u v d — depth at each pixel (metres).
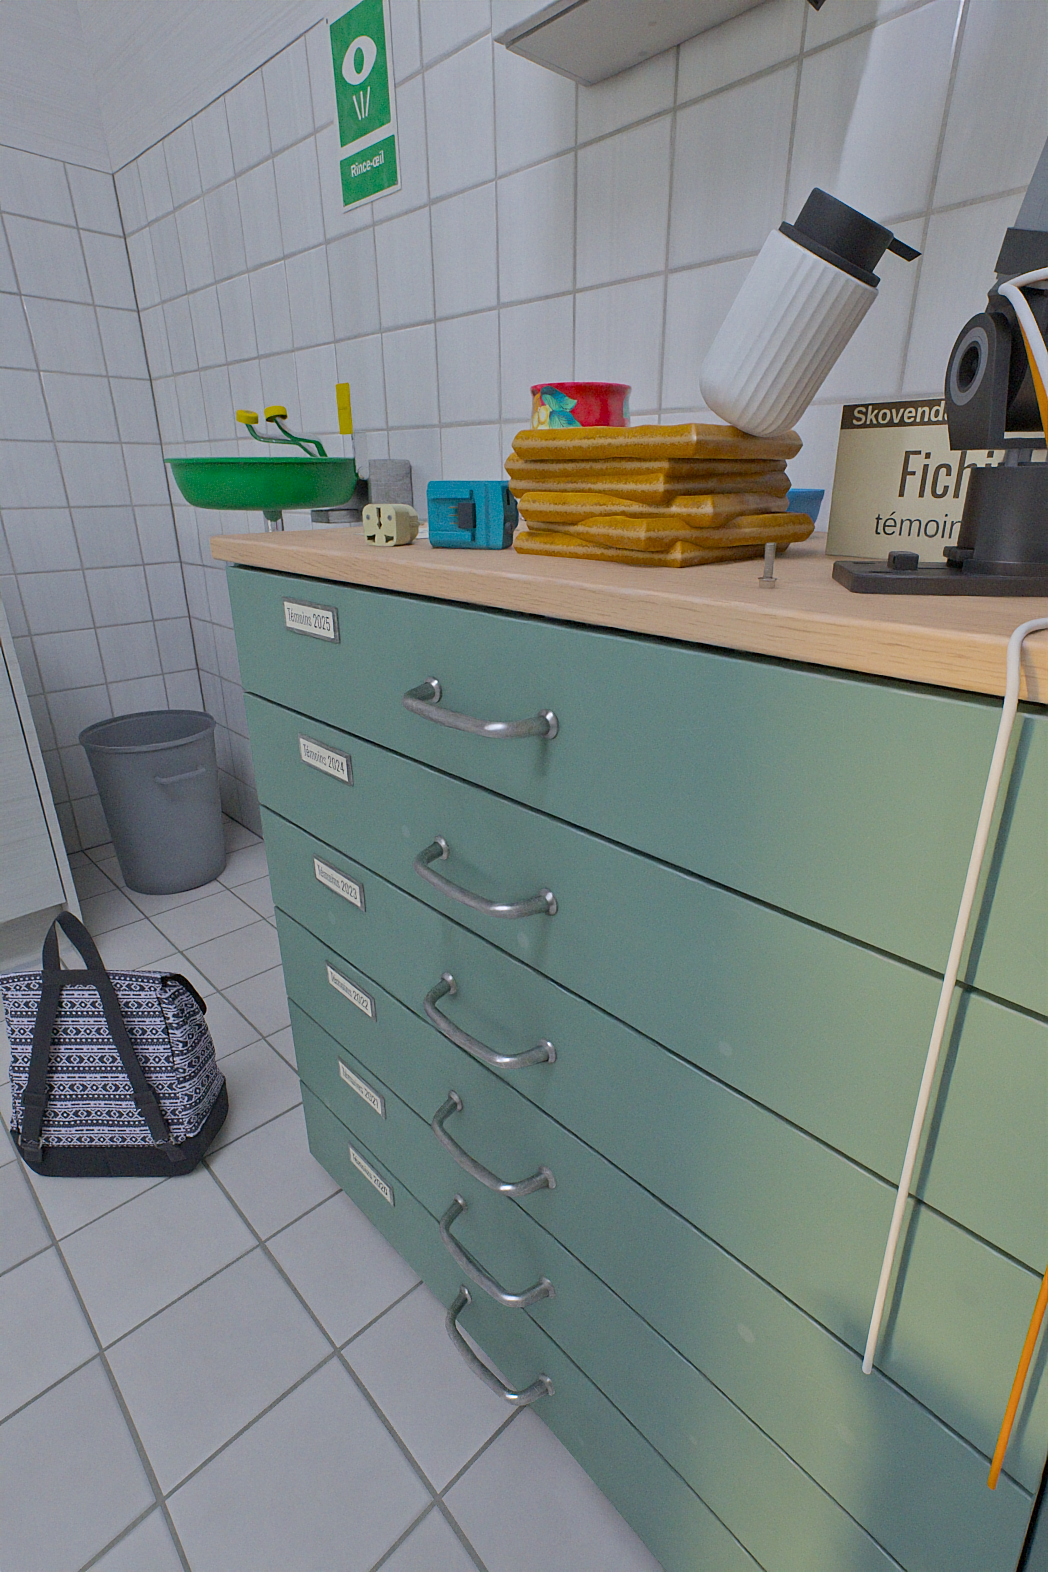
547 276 1.066
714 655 0.435
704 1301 0.583
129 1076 1.120
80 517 2.020
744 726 0.431
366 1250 1.085
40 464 1.934
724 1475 0.621
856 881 0.406
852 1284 0.477
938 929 0.381
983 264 0.718
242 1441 0.879
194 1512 0.825
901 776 0.375
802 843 0.424
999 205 0.701
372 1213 1.030
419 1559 0.787
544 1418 0.821
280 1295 1.028
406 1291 1.032
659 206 0.926
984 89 0.692
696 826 0.473
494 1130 0.743
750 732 0.429
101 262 1.918
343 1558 0.789
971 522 0.446
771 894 0.447
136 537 2.120
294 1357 0.957
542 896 0.589
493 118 1.065
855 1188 0.457
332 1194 1.171
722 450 0.548
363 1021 0.892
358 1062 0.934
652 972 0.533
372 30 1.177
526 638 0.538
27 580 1.977
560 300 1.060
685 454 0.528
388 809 0.730
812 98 0.785
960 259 0.730
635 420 1.024
